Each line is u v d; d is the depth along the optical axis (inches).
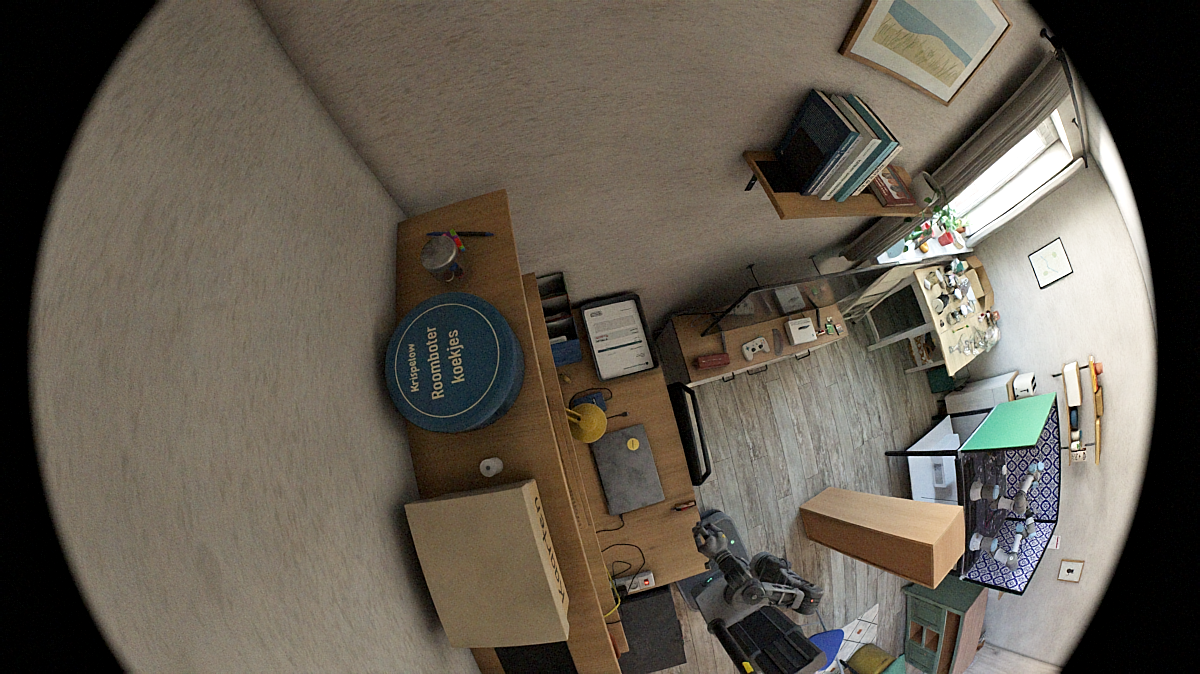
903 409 75.84
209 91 3.10
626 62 14.45
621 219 31.84
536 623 11.63
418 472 16.92
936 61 8.66
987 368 58.51
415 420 14.70
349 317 13.92
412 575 12.86
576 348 41.74
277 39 5.26
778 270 56.61
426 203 22.21
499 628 11.51
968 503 39.21
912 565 31.82
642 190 27.79
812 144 18.70
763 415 76.40
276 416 7.99
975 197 44.06
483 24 10.19
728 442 74.98
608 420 47.84
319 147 11.08
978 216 46.30
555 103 16.78
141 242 2.39
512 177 22.56
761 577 38.28
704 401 77.37
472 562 12.31
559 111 17.50
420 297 19.44
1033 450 30.66
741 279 57.50
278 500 6.95
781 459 73.68
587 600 15.29
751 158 23.48
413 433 17.45
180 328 4.20
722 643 35.97
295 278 9.97
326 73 8.92
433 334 15.69
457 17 9.31
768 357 59.71
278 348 8.67
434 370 15.26
